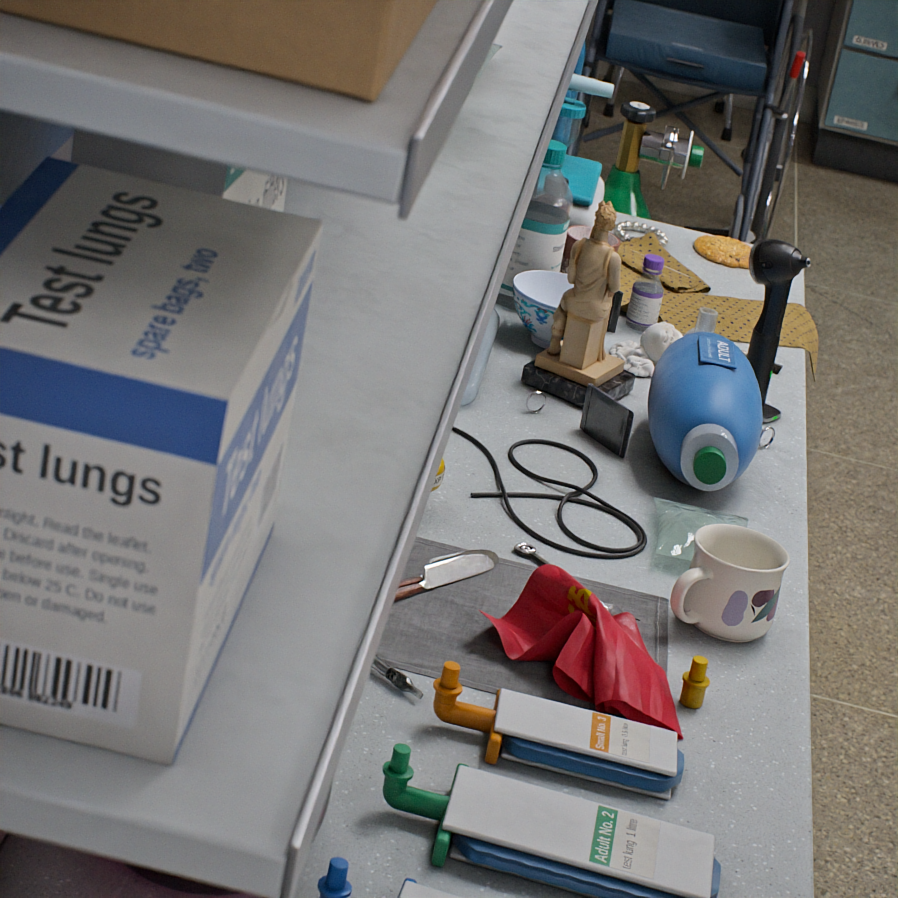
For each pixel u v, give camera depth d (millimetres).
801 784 2060
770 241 2743
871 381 5766
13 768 1079
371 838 1855
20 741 1100
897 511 5089
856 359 5884
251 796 1096
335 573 1309
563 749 1988
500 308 2955
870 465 5289
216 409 1044
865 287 6401
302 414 1491
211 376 1059
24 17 1006
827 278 6406
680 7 6350
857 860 3805
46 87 958
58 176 1253
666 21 6158
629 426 2599
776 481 2640
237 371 1070
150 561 1072
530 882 1844
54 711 1103
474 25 1120
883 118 7231
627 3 6254
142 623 1083
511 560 2333
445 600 2231
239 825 1074
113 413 1050
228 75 991
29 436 1059
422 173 981
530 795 1901
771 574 2242
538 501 2470
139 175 1331
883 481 5222
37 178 1244
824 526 4944
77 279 1130
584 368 2727
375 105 994
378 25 983
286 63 995
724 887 1892
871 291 6380
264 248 1218
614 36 5939
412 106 1004
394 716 2026
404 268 1764
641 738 2019
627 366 2842
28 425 1057
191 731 1136
